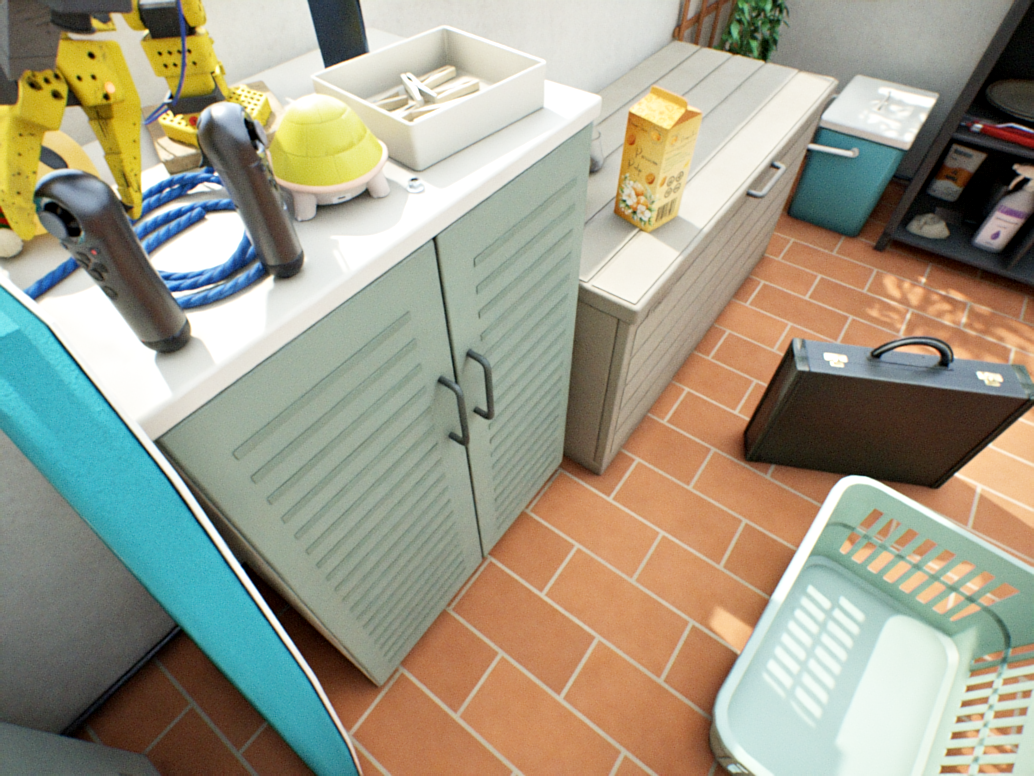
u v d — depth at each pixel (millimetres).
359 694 1075
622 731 1033
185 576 384
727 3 1962
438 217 534
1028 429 1452
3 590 808
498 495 1062
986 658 1106
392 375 600
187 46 495
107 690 1049
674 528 1285
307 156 485
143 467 344
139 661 1080
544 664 1106
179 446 419
